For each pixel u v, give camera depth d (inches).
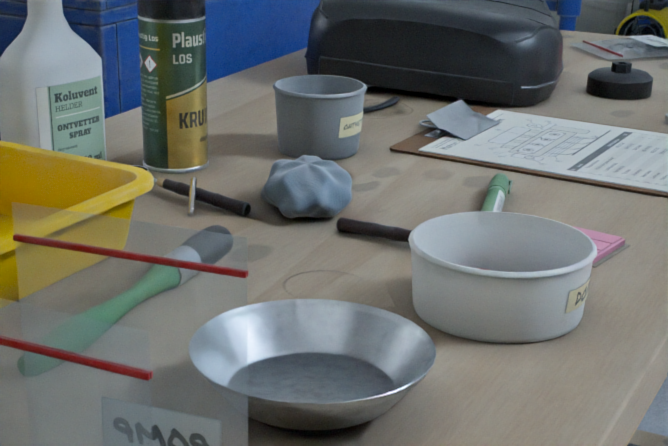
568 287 33.16
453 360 32.32
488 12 58.90
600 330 34.36
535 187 46.75
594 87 60.87
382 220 42.80
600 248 39.77
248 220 42.50
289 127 49.31
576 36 75.89
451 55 58.31
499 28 57.68
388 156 50.36
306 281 37.32
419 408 29.75
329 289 36.75
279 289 36.67
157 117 46.78
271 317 31.57
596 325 34.67
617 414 29.77
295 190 41.91
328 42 60.03
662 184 46.81
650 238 41.59
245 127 54.20
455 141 52.11
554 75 59.99
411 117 56.48
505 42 57.34
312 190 41.60
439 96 60.48
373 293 36.53
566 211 44.12
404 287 37.03
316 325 31.70
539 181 47.49
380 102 59.09
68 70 44.10
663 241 41.34
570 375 31.65
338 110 48.70
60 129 44.48
